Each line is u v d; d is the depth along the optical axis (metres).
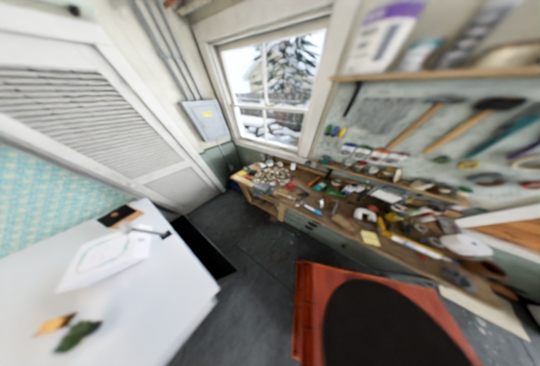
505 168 0.546
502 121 0.464
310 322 0.692
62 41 0.546
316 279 0.631
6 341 0.458
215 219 1.647
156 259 0.680
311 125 0.898
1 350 0.443
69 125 0.671
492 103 0.421
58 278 0.612
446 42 0.421
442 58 0.382
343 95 0.665
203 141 1.360
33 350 0.443
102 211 0.916
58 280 0.605
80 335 0.433
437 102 0.479
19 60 0.503
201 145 1.389
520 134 0.464
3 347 0.448
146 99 0.822
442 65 0.385
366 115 0.661
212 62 0.967
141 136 0.918
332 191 1.036
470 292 0.526
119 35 0.640
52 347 0.448
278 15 0.577
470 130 0.521
